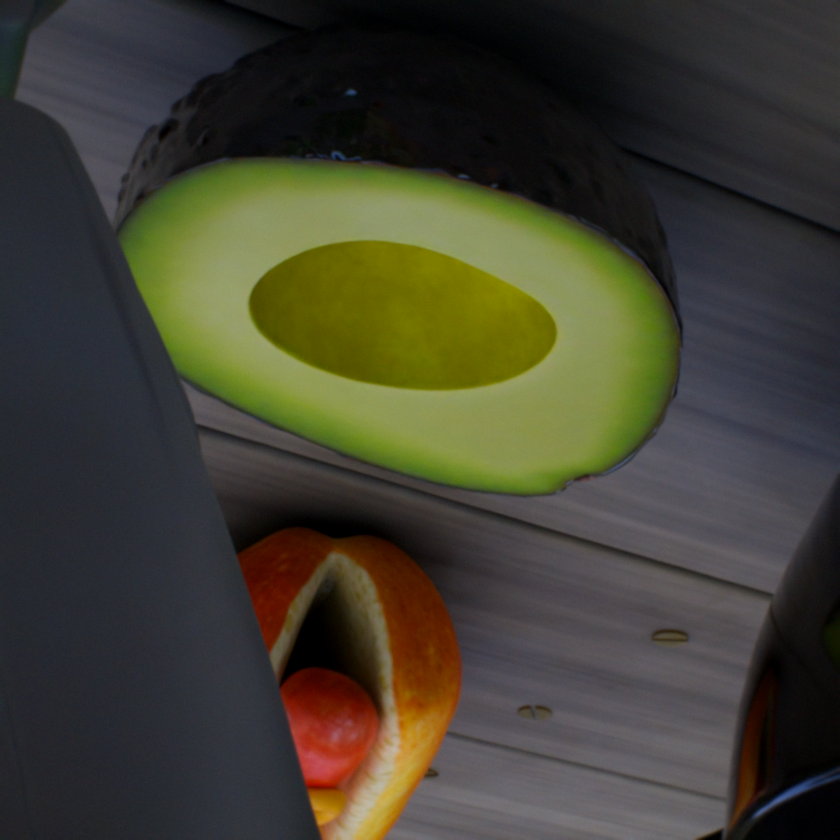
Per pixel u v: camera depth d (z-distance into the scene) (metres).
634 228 0.249
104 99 0.289
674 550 0.401
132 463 0.102
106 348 0.108
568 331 0.266
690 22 0.265
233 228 0.246
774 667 0.291
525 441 0.298
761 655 0.299
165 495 0.102
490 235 0.244
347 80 0.235
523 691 0.472
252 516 0.403
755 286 0.318
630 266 0.249
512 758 0.512
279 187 0.237
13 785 0.088
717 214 0.302
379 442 0.301
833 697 0.274
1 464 0.098
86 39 0.278
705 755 0.500
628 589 0.419
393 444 0.301
